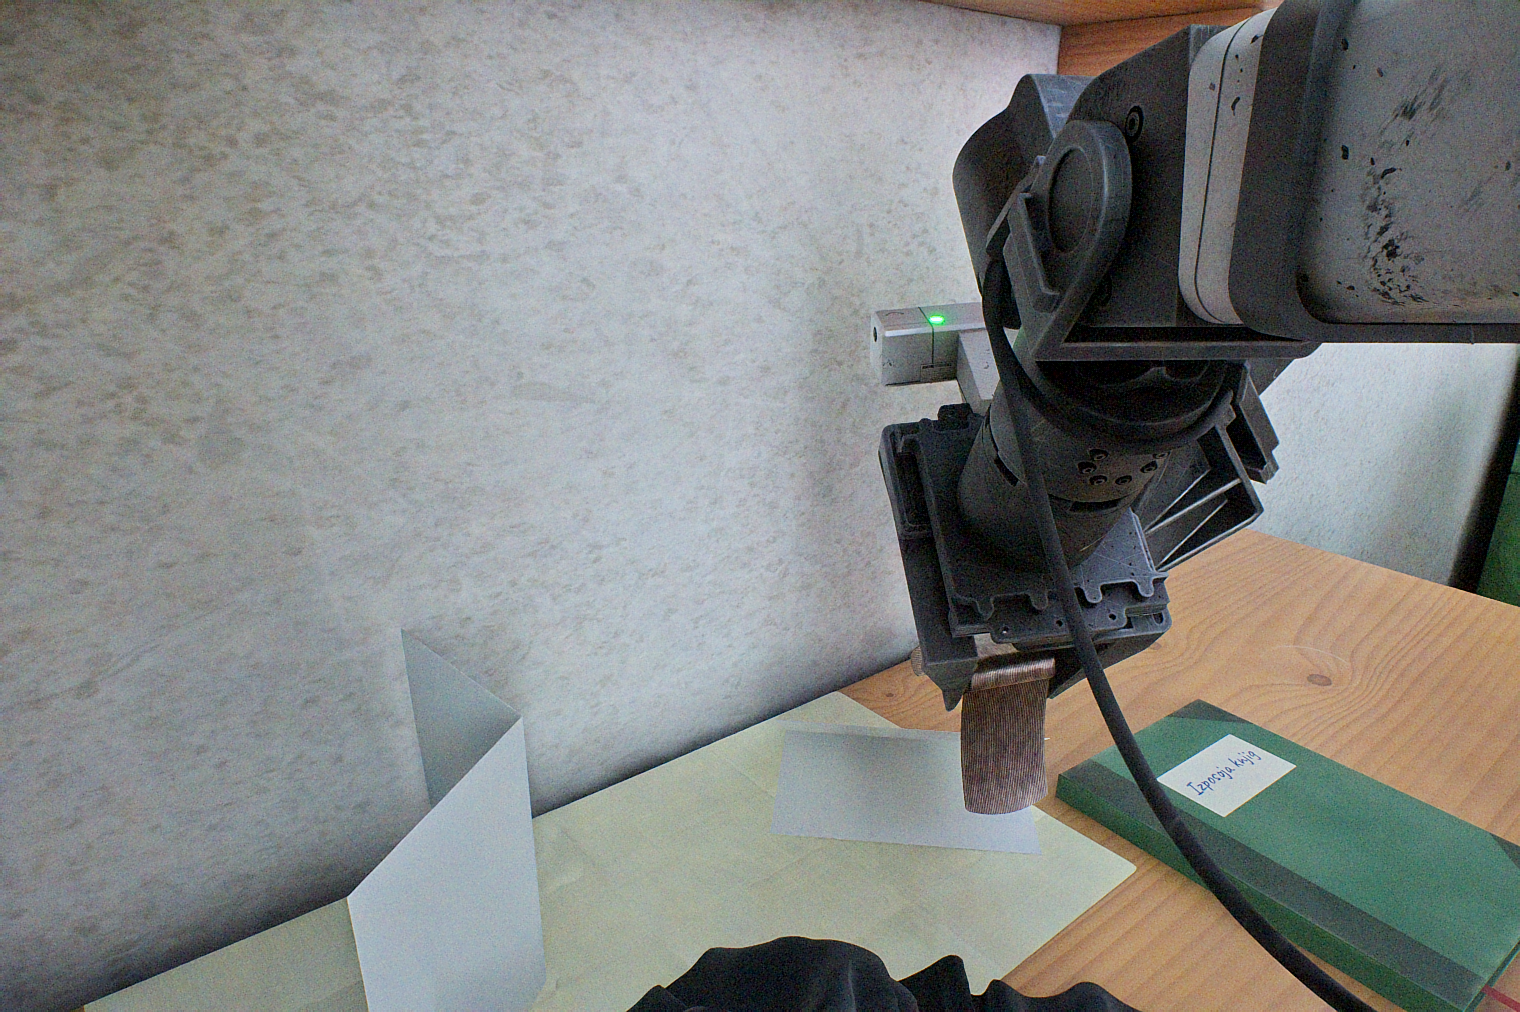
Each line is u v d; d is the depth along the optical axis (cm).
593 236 48.3
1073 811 55.1
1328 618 79.3
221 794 44.0
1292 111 15.1
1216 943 45.4
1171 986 43.0
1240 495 41.8
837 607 67.8
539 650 53.0
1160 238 19.3
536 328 47.7
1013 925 46.5
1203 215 17.7
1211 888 19.8
